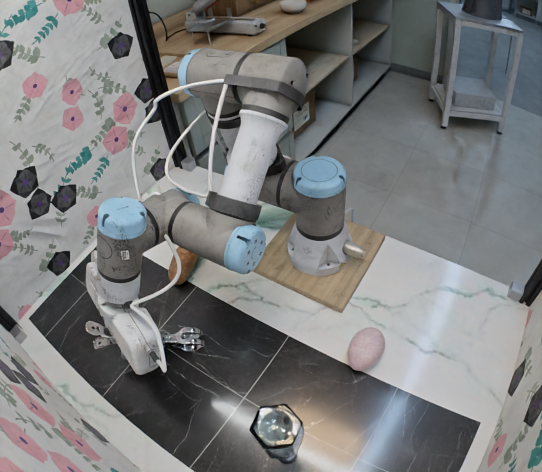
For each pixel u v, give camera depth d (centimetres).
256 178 46.5
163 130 95.0
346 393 58.7
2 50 49.3
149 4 137.0
